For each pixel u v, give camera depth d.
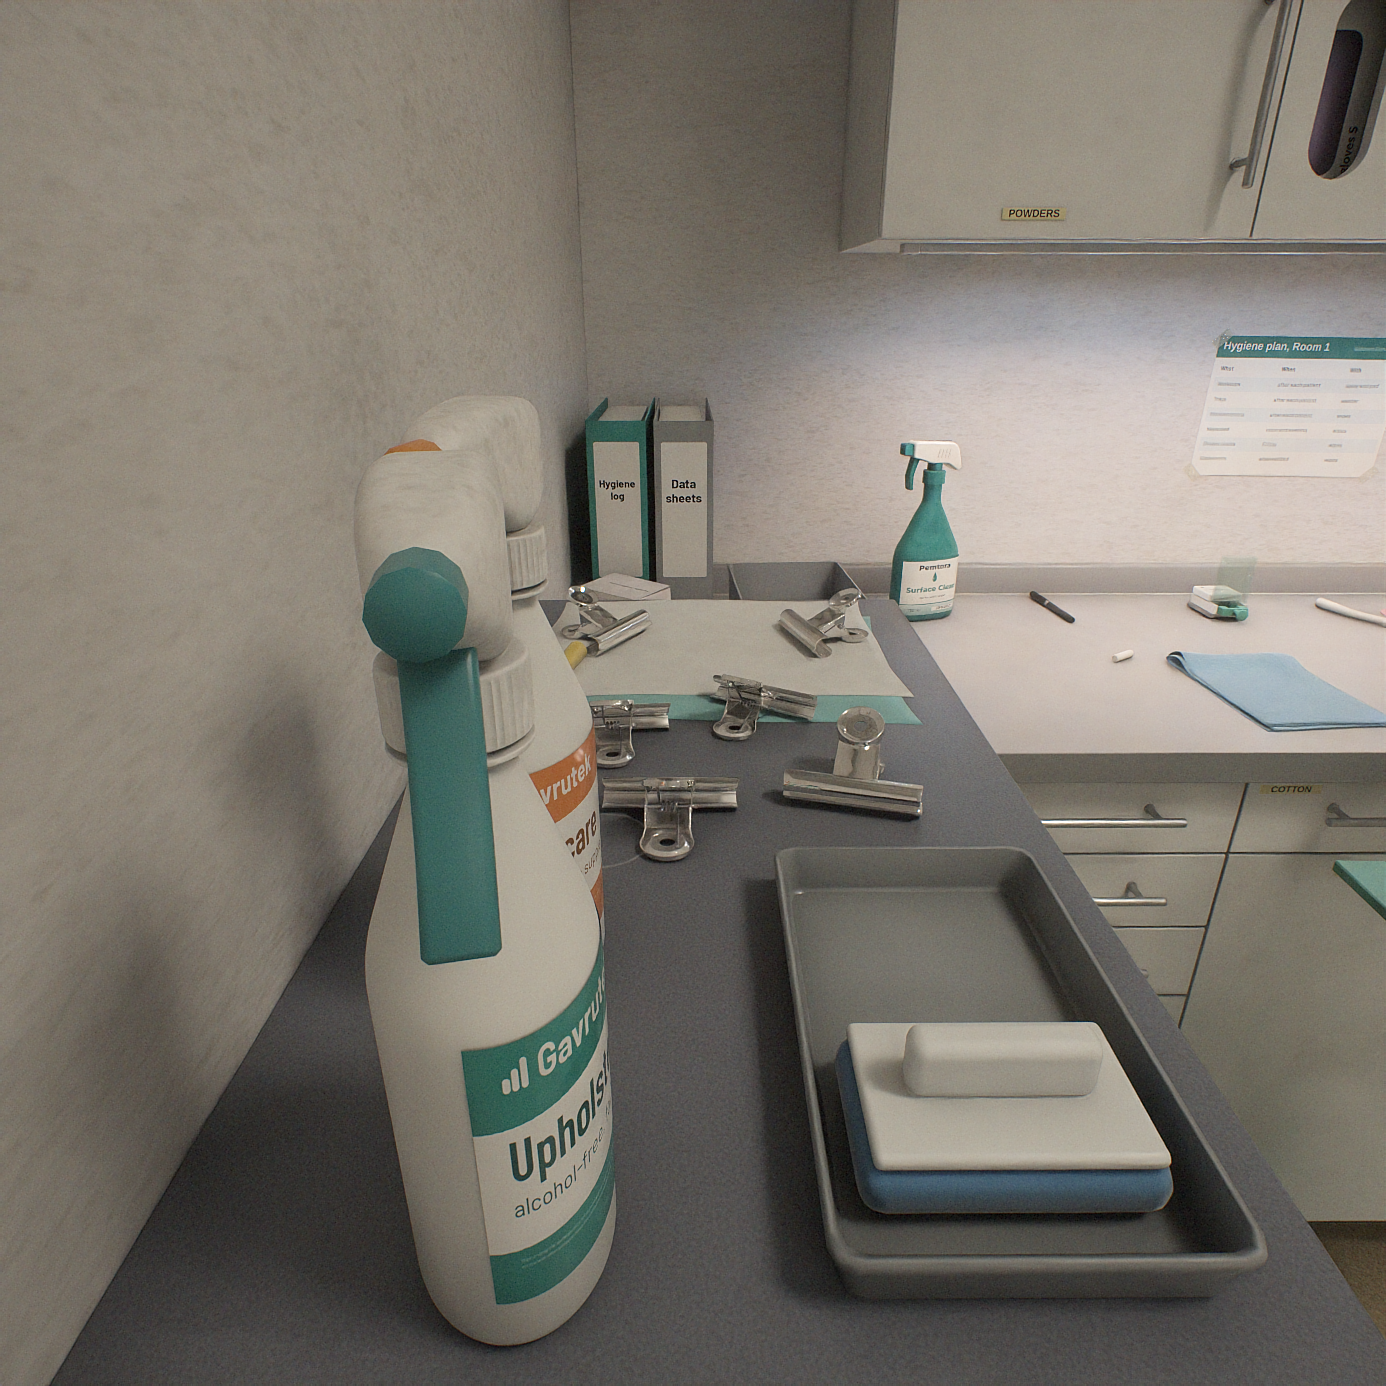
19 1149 0.225
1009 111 0.977
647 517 1.158
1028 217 1.017
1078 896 0.423
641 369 1.391
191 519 0.302
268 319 0.356
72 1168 0.244
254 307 0.345
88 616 0.250
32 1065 0.229
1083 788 1.037
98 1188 0.254
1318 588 1.519
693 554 1.176
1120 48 0.955
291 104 0.377
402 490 0.158
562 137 1.148
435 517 0.147
